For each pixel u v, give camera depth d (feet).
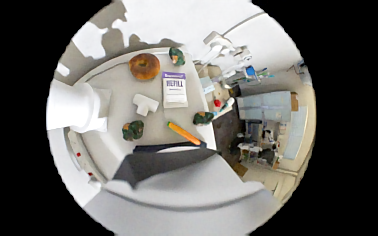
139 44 0.574
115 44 0.365
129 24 0.220
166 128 0.764
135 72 0.538
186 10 0.221
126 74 0.576
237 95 6.788
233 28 0.383
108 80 0.496
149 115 0.696
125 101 0.598
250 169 5.728
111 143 0.537
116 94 0.554
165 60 0.725
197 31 0.572
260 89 4.476
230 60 1.568
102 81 0.463
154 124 0.717
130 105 0.620
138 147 0.624
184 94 0.786
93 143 0.431
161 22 0.349
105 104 0.467
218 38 0.594
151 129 0.706
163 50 0.703
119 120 0.580
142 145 0.659
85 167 0.254
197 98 0.894
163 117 0.749
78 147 0.249
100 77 0.443
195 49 1.023
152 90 0.696
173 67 0.766
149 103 0.596
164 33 0.534
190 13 0.264
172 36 0.621
